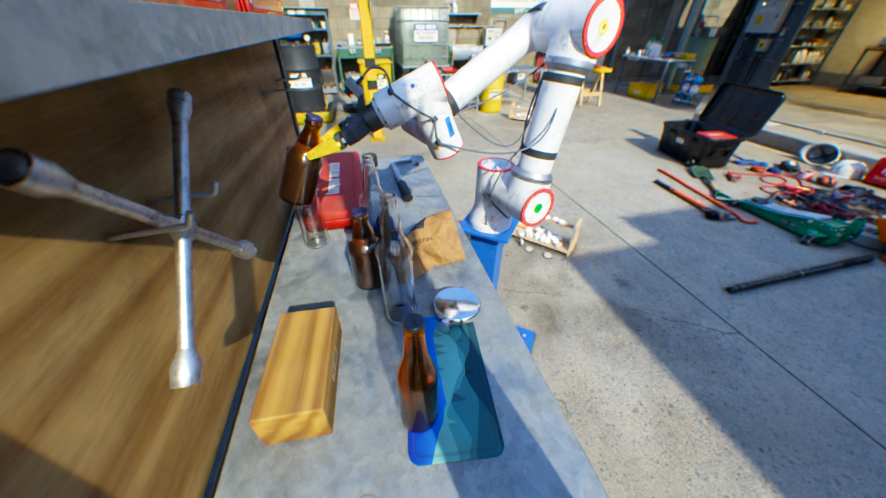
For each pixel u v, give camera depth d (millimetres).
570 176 3248
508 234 1030
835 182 3019
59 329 263
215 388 476
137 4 194
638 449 1174
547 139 781
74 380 269
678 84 7065
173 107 390
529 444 470
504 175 918
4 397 220
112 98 351
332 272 794
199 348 450
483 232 1040
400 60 6571
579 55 682
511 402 522
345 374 564
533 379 556
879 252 2170
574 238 2083
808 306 1761
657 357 1495
